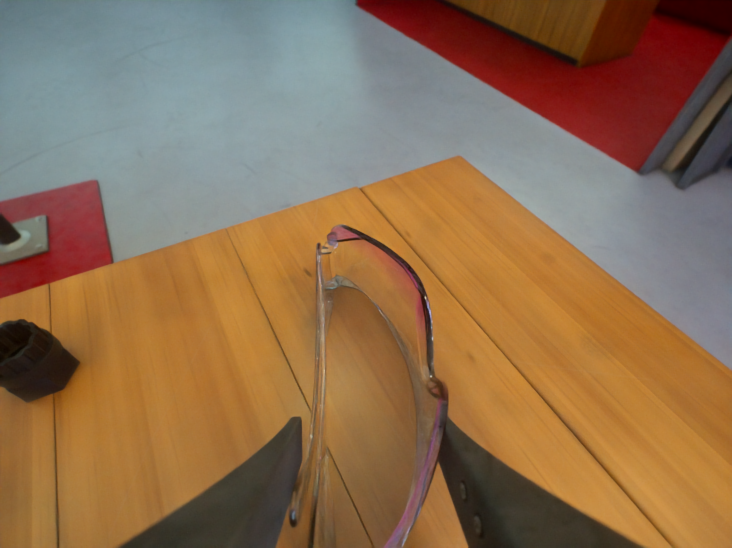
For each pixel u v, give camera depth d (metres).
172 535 0.068
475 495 0.085
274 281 0.224
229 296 0.216
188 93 2.214
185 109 2.091
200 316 0.206
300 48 2.722
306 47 2.739
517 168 1.831
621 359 0.198
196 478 0.156
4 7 3.025
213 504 0.077
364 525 0.147
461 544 0.144
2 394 0.176
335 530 0.146
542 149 1.950
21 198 1.544
